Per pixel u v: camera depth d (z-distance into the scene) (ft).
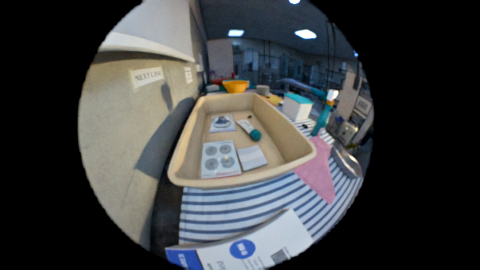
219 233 0.307
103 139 0.187
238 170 0.722
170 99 1.128
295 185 0.513
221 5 2.783
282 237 0.166
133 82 0.436
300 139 0.547
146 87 0.618
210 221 0.384
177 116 1.336
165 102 0.994
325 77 8.589
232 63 6.807
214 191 0.587
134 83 0.449
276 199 0.467
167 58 0.933
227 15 4.274
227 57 6.445
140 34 0.222
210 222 0.378
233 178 0.362
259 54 12.135
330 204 0.206
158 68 0.767
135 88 0.474
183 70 1.623
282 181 0.579
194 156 0.729
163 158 0.816
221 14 4.070
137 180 0.382
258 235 0.221
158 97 0.837
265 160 0.742
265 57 12.458
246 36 9.796
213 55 6.215
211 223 0.372
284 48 11.121
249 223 0.356
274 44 10.825
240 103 1.539
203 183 0.346
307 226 0.186
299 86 5.595
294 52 11.369
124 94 0.363
